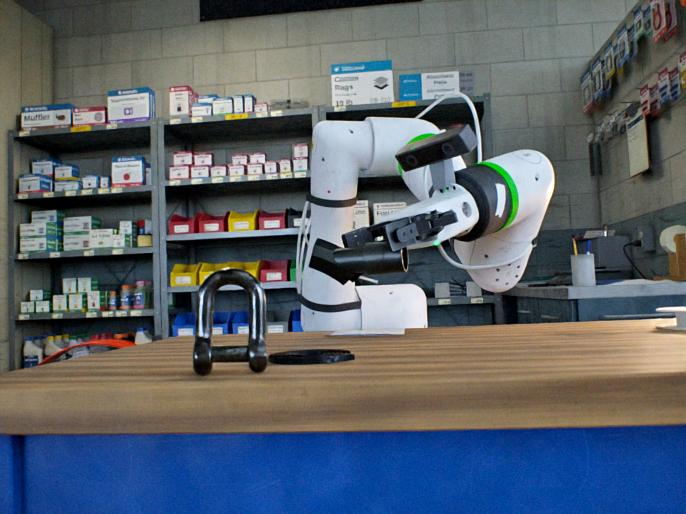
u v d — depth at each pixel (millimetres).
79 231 3422
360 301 1374
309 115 3278
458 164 1146
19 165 3430
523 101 3474
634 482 468
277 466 500
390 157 1254
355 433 494
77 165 3760
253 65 3667
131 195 3512
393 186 3515
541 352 603
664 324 849
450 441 485
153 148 3235
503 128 3479
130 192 3412
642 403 440
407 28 3573
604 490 470
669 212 2493
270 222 3173
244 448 504
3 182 3283
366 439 493
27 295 3452
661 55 2487
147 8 3765
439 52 3544
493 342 729
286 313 3384
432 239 730
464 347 685
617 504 468
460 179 808
